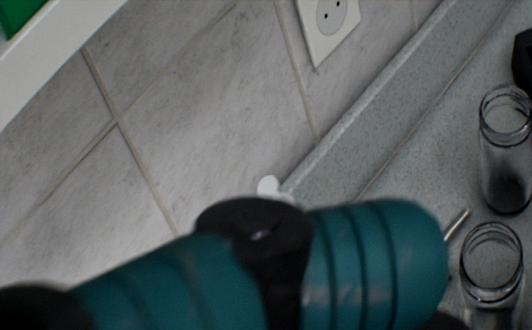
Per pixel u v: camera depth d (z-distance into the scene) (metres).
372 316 0.121
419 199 0.774
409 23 0.801
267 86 0.678
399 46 0.803
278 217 0.125
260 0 0.631
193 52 0.600
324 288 0.117
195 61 0.605
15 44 0.184
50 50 0.193
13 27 0.185
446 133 0.818
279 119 0.706
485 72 0.855
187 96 0.613
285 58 0.680
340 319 0.119
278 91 0.691
